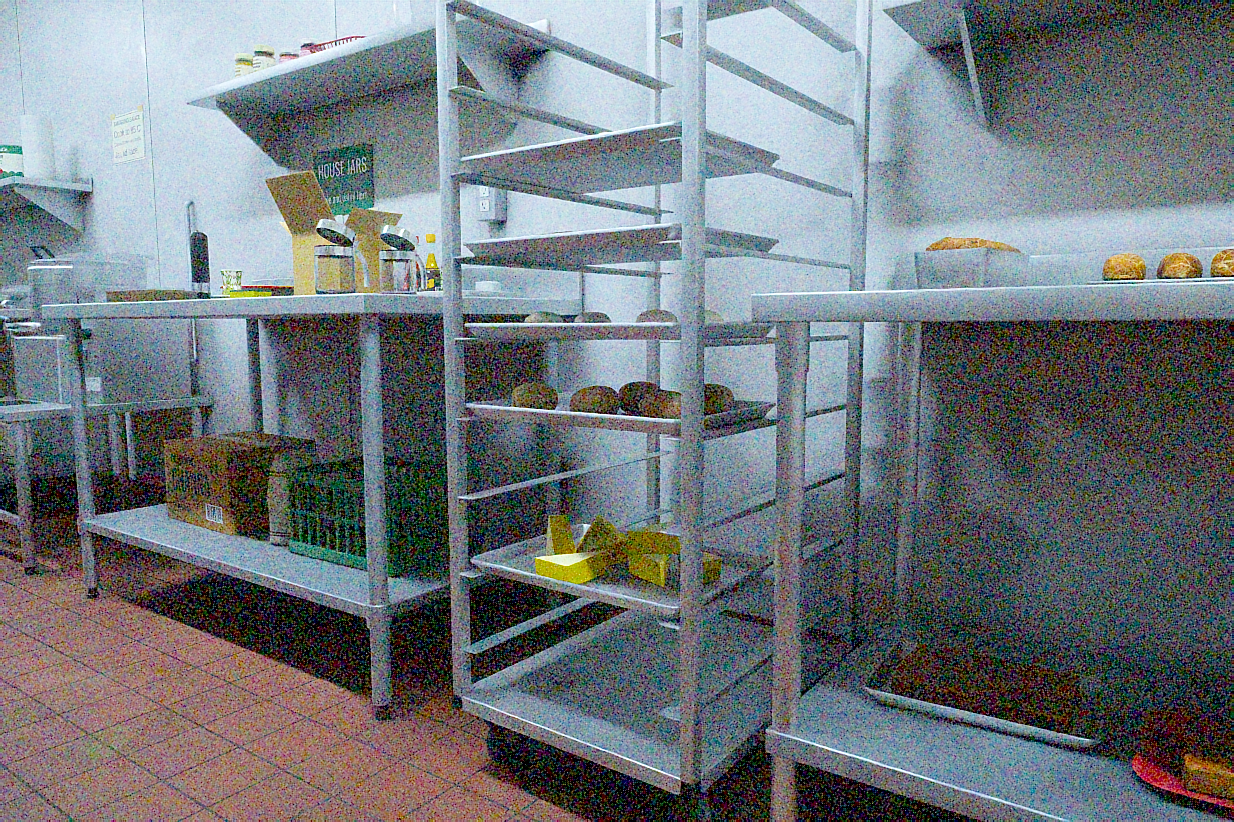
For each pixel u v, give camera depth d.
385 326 2.653
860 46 1.630
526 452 2.349
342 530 2.296
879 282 1.732
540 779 1.549
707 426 1.303
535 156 1.346
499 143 2.306
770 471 1.915
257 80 2.458
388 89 2.547
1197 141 1.403
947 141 1.631
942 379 1.676
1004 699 1.246
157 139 3.365
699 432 1.197
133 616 2.426
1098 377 1.517
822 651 1.741
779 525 1.202
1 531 3.434
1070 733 1.222
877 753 1.170
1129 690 1.365
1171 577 1.479
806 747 1.204
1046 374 1.566
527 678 1.616
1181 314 0.881
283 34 2.825
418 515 2.005
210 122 3.131
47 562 2.982
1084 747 1.170
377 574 1.745
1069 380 1.545
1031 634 1.622
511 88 2.226
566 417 1.351
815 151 1.787
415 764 1.604
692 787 1.246
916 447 1.652
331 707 1.844
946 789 1.092
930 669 1.359
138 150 3.457
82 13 3.638
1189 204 1.417
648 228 1.216
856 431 1.703
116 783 1.543
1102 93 1.475
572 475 1.701
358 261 2.022
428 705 1.852
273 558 2.122
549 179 1.501
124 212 3.577
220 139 3.102
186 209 3.231
